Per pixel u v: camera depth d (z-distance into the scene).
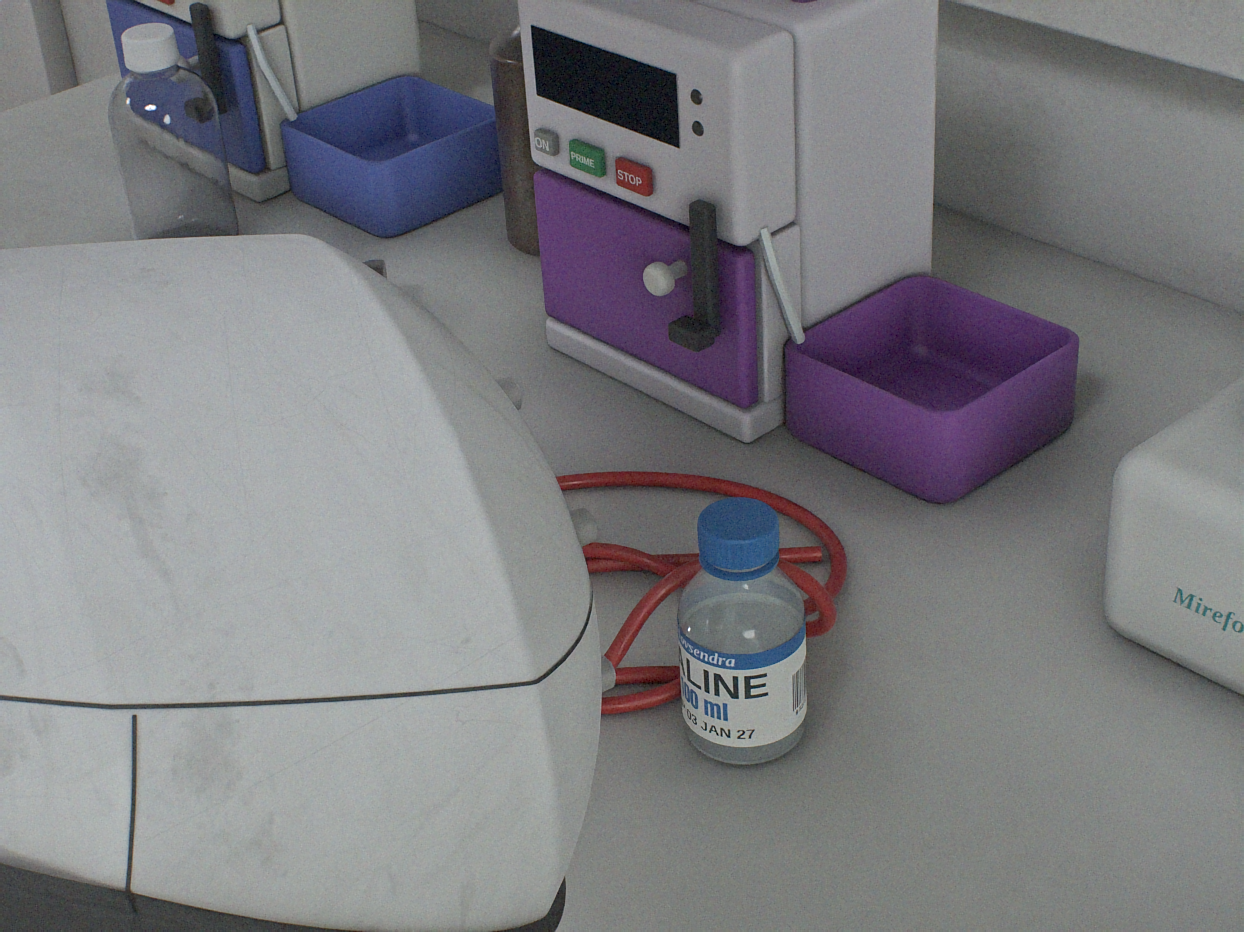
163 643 0.194
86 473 0.197
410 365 0.219
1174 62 0.965
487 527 0.214
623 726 0.804
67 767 0.189
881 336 1.003
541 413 1.012
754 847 0.741
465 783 0.212
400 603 0.207
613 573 0.892
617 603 0.873
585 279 1.015
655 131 0.924
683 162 0.920
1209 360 1.013
